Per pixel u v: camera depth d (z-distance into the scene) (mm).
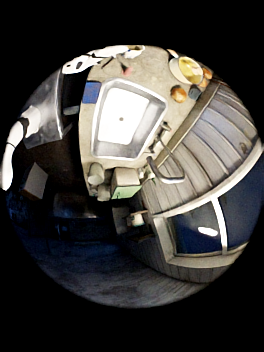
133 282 319
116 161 612
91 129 339
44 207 1109
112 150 598
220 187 231
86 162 523
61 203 1440
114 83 191
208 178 304
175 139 487
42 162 982
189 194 419
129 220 870
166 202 598
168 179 237
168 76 133
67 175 1680
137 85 192
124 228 970
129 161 652
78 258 826
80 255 1018
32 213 1130
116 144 660
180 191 486
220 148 223
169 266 378
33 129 104
